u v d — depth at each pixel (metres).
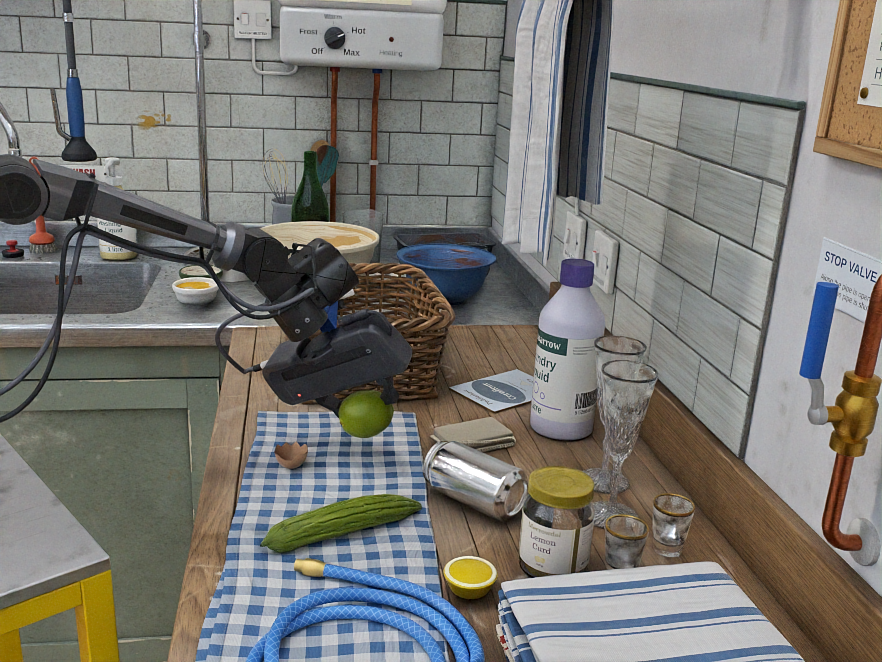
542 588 0.789
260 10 2.020
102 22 1.989
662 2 1.223
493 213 2.238
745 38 0.997
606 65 0.929
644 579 0.811
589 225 1.507
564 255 1.605
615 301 1.387
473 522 1.019
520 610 0.756
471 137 2.207
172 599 1.850
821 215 0.855
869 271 0.780
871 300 0.709
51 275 2.001
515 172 1.121
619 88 1.363
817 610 0.828
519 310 1.811
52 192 0.855
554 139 0.929
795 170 0.900
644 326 1.272
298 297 1.014
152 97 2.059
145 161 2.104
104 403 1.676
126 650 1.865
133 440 1.718
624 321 1.350
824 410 0.730
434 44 1.861
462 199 2.256
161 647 1.876
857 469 0.802
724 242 1.031
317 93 2.114
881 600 0.757
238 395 1.333
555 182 0.969
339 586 0.886
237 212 2.179
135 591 1.830
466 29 2.118
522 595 0.776
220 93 2.082
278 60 2.076
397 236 2.103
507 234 1.151
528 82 1.076
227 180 2.149
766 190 0.937
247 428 1.226
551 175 0.944
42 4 1.958
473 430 1.208
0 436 1.102
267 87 2.092
